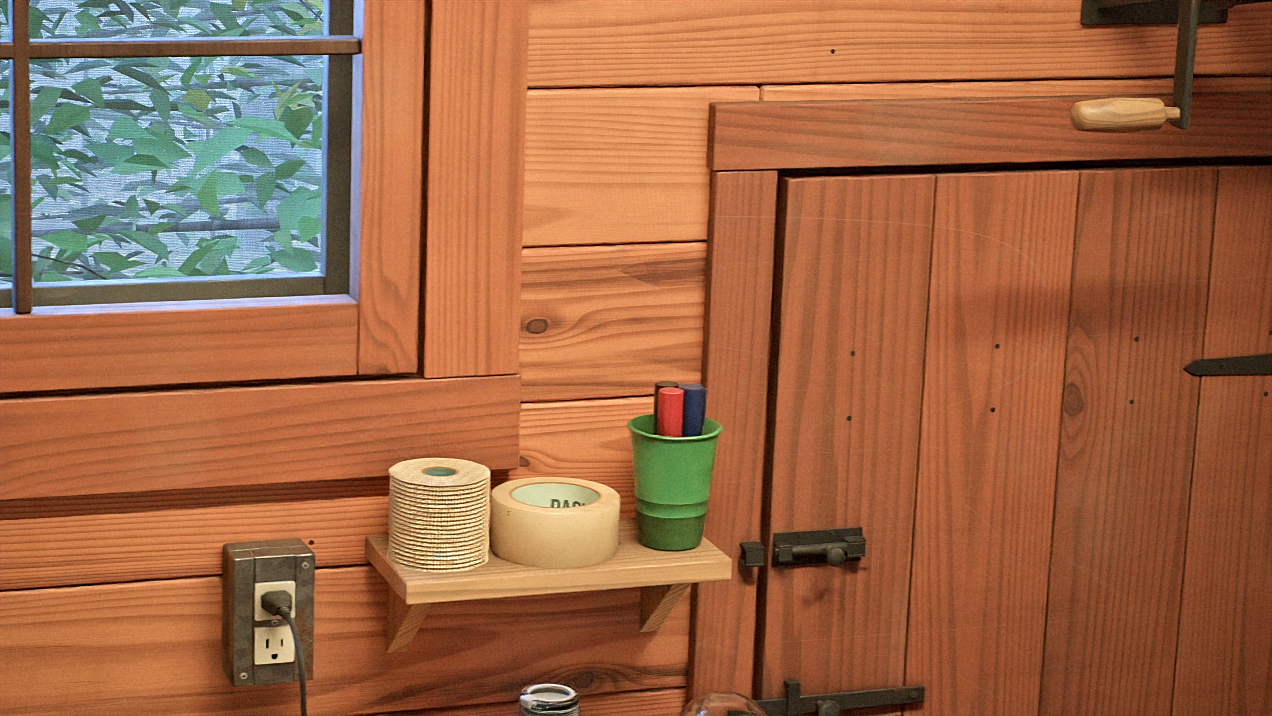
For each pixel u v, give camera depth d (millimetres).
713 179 2611
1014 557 2800
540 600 2666
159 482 2500
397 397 2553
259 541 2556
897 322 2698
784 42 2614
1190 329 2804
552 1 2533
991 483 2772
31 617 2510
